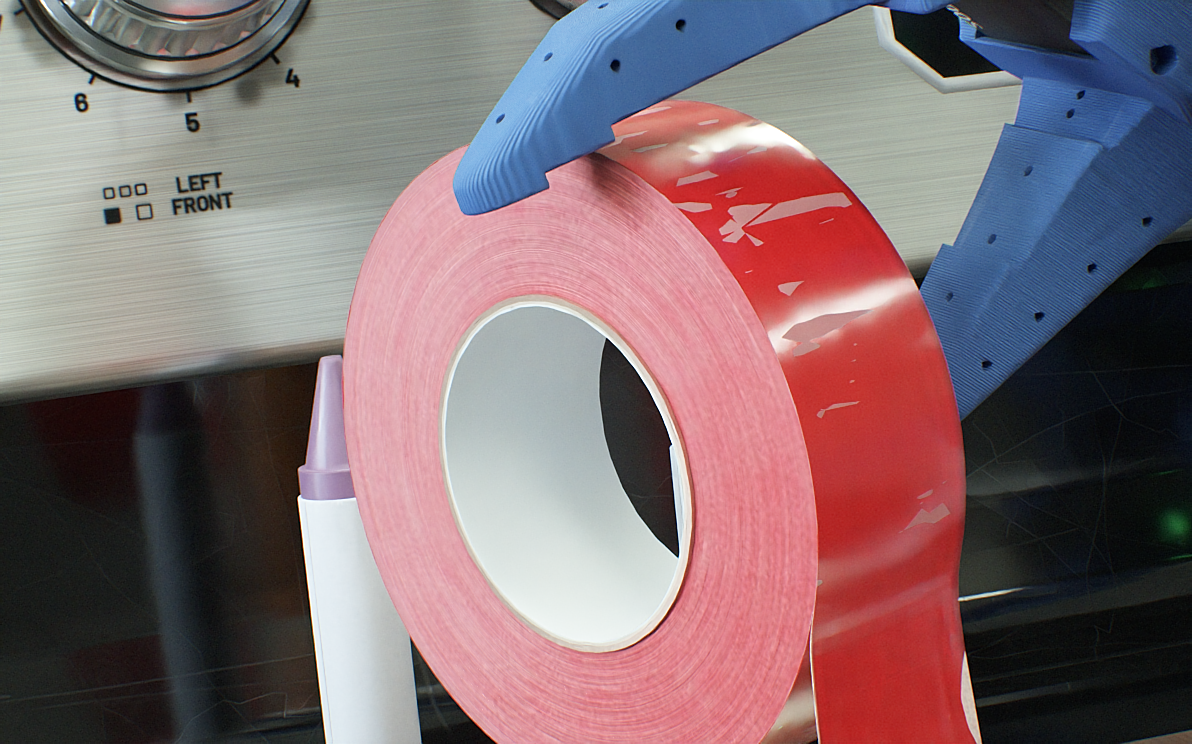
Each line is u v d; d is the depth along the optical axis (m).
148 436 0.646
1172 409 0.715
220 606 0.652
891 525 0.405
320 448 0.559
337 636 0.561
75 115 0.605
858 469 0.399
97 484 0.644
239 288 0.608
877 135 0.649
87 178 0.603
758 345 0.395
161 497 0.648
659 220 0.403
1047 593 0.703
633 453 0.677
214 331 0.606
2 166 0.599
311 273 0.613
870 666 0.408
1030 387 0.704
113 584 0.645
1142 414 0.712
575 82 0.397
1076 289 0.434
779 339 0.395
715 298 0.399
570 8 0.630
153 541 0.648
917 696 0.414
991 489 0.702
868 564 0.403
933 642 0.416
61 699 0.642
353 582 0.559
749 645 0.408
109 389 0.603
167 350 0.603
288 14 0.611
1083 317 0.703
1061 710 0.658
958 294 0.434
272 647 0.655
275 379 0.654
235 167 0.611
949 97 0.654
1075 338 0.707
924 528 0.410
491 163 0.397
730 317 0.398
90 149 0.604
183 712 0.648
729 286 0.397
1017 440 0.704
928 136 0.652
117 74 0.608
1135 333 0.711
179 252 0.606
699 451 0.407
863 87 0.649
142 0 0.580
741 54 0.404
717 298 0.399
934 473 0.409
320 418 0.560
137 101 0.608
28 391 0.596
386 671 0.562
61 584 0.642
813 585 0.397
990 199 0.441
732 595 0.408
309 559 0.562
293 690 0.655
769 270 0.400
